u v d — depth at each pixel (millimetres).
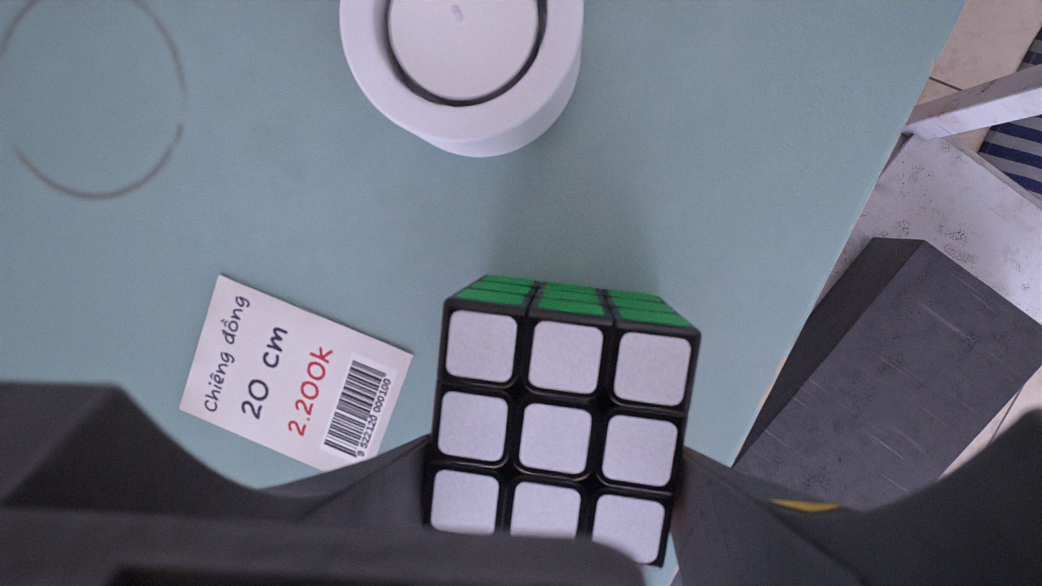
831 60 159
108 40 179
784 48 159
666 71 164
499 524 127
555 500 124
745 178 165
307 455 190
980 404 595
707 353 173
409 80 159
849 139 161
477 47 140
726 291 170
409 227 177
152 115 181
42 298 194
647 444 121
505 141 150
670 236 170
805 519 72
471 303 121
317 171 178
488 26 139
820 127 161
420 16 141
